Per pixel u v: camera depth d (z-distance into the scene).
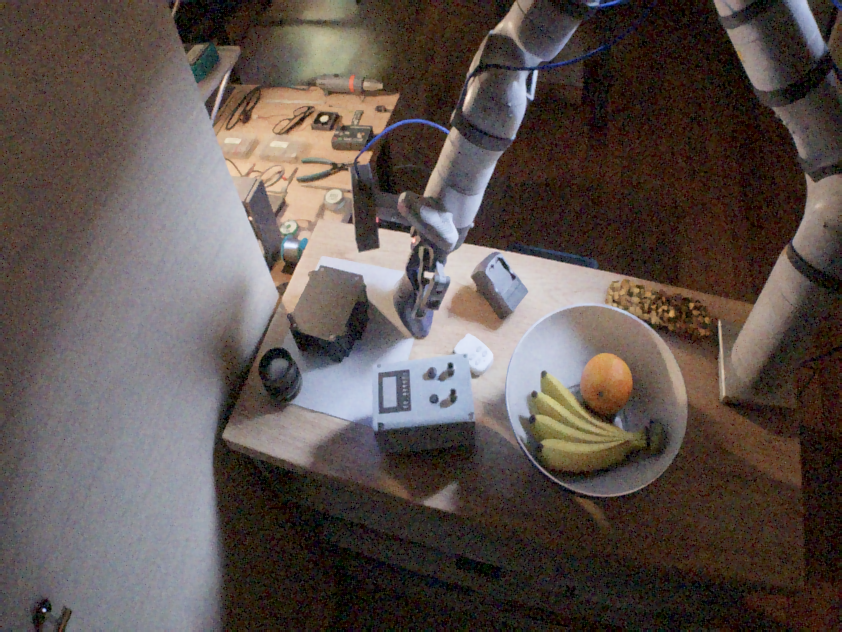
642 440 0.682
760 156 2.310
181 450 0.749
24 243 0.447
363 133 1.334
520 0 0.536
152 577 0.705
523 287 0.847
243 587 0.981
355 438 0.791
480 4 3.275
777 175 2.234
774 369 0.684
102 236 0.549
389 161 1.576
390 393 0.708
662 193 2.234
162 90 0.598
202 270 0.743
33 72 0.419
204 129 0.692
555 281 0.900
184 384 0.739
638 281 0.881
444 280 0.747
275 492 1.071
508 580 1.133
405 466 0.760
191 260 0.715
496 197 2.315
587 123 2.527
